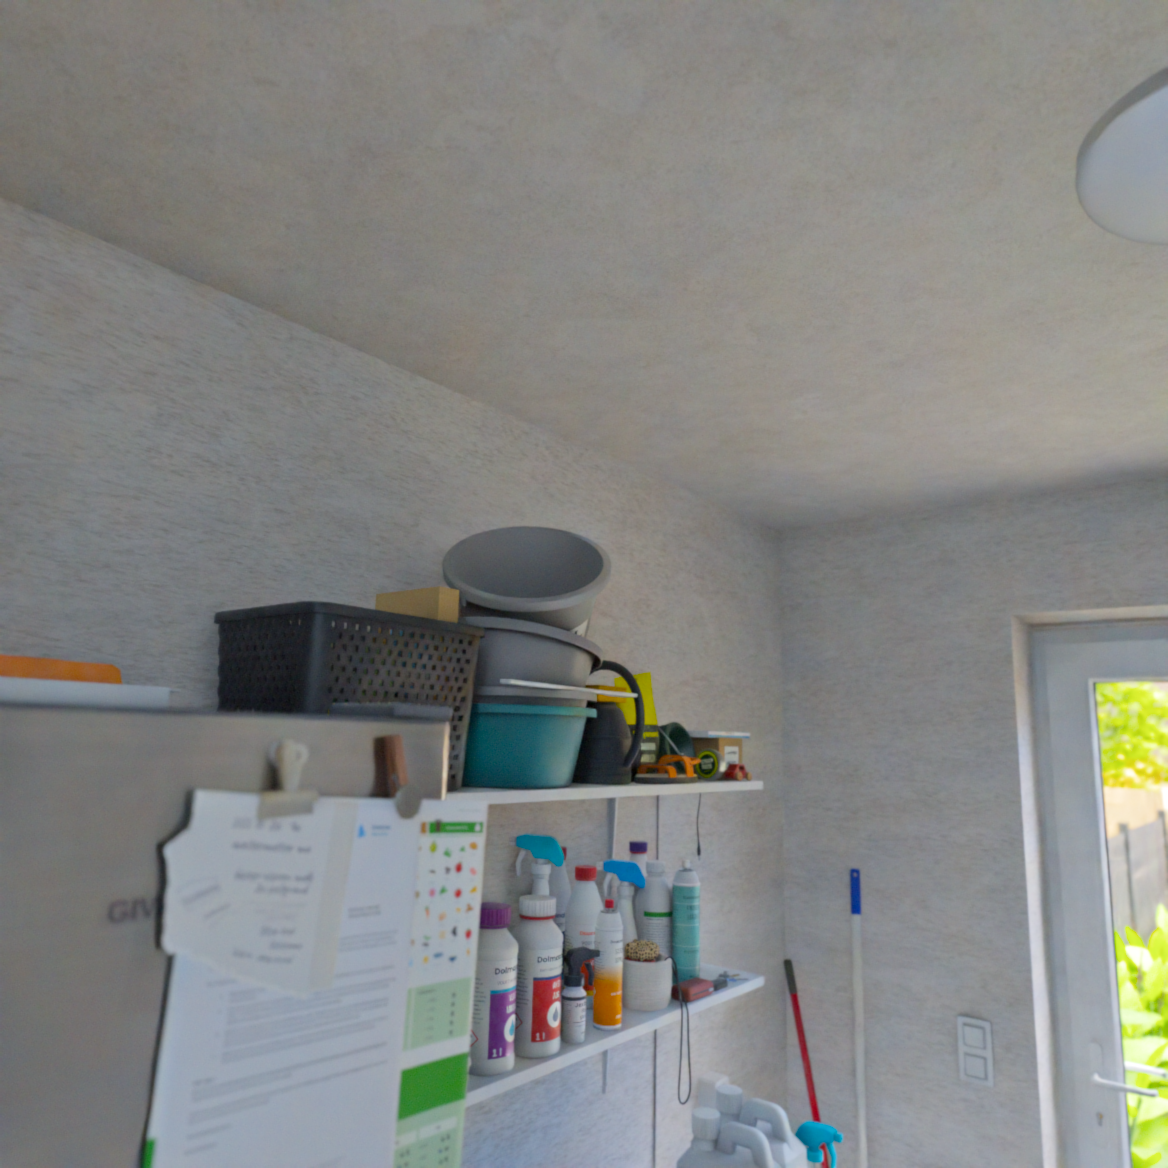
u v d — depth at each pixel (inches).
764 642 105.29
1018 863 88.45
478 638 53.07
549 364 63.75
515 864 69.52
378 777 30.20
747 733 79.94
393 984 29.45
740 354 61.29
